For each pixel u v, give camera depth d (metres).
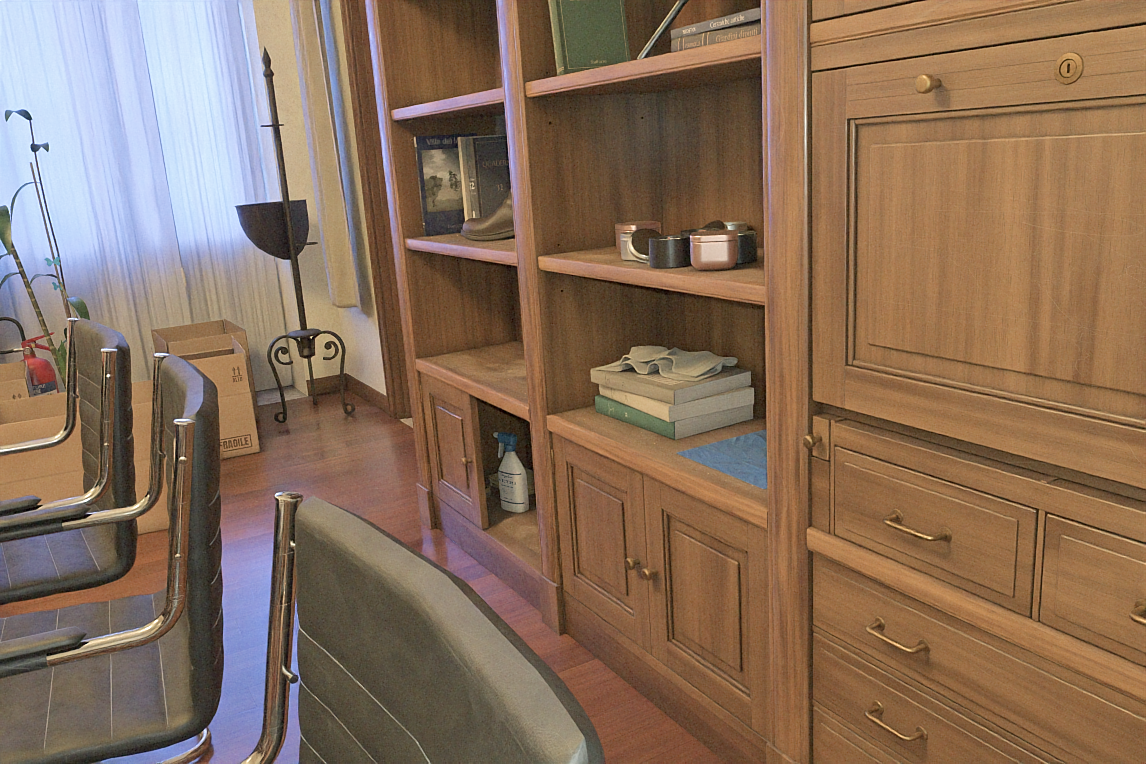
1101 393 0.981
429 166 2.659
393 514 3.045
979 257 1.071
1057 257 0.989
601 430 1.943
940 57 1.062
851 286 1.247
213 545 1.194
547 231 1.995
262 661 2.192
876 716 1.344
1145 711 0.991
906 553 1.238
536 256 1.993
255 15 4.245
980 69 1.022
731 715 1.671
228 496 3.324
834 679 1.409
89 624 1.468
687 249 1.654
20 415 3.143
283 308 4.812
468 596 0.626
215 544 1.202
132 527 1.719
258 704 2.017
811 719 1.479
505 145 2.657
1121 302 0.939
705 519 1.633
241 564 2.741
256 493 3.334
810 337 1.325
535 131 1.938
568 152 1.985
